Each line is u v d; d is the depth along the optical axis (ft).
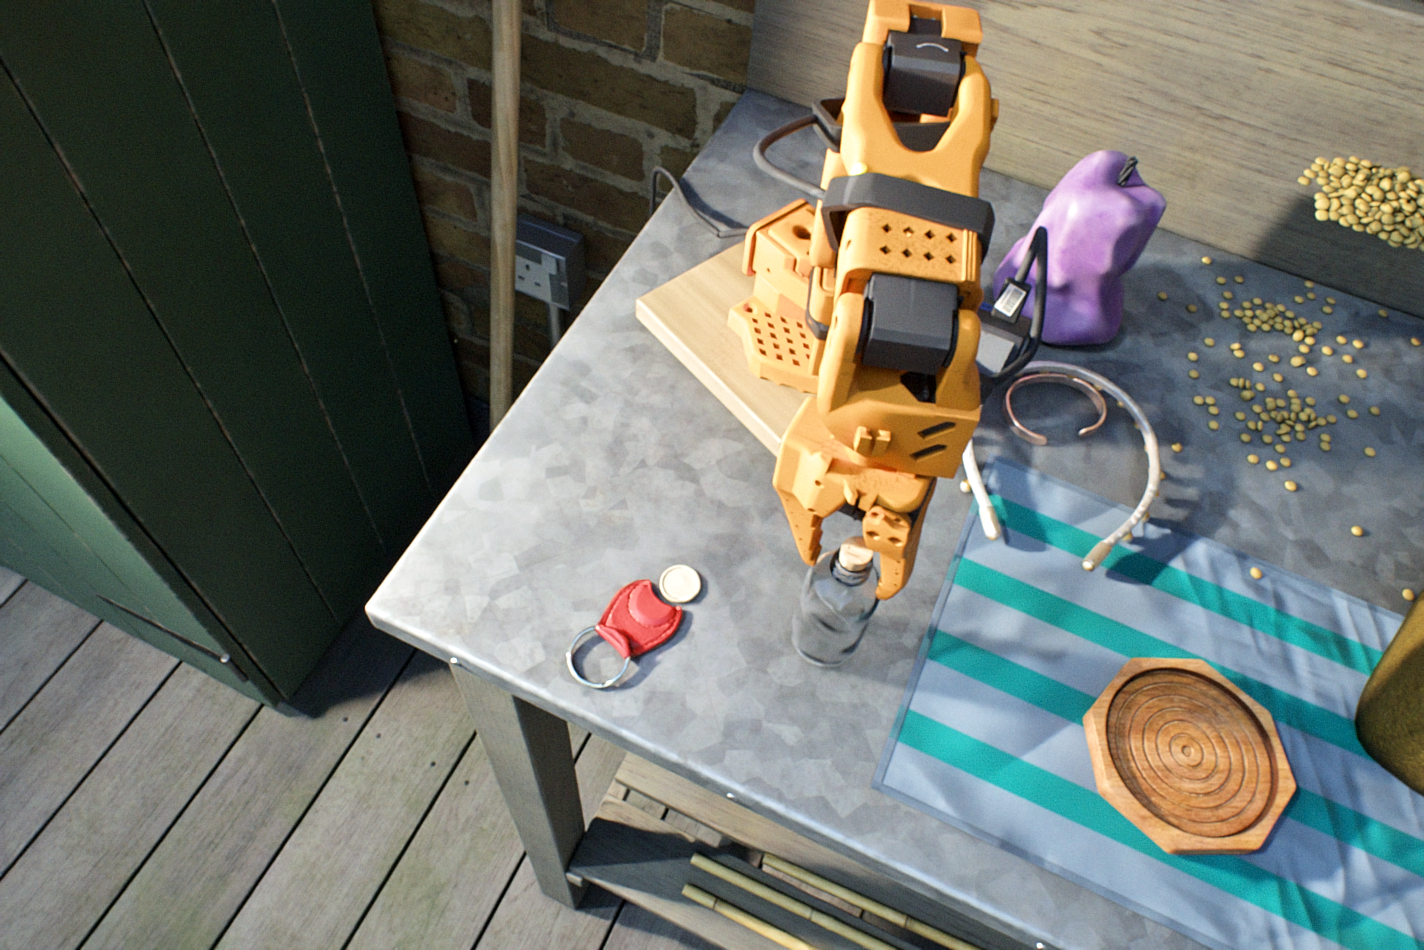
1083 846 1.618
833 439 1.373
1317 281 2.416
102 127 2.432
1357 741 1.751
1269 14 2.019
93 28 2.310
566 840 3.241
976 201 1.216
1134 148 2.362
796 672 1.762
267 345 3.337
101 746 4.355
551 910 4.096
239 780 4.311
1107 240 2.017
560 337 4.111
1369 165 1.902
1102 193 1.999
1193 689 1.755
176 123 2.633
